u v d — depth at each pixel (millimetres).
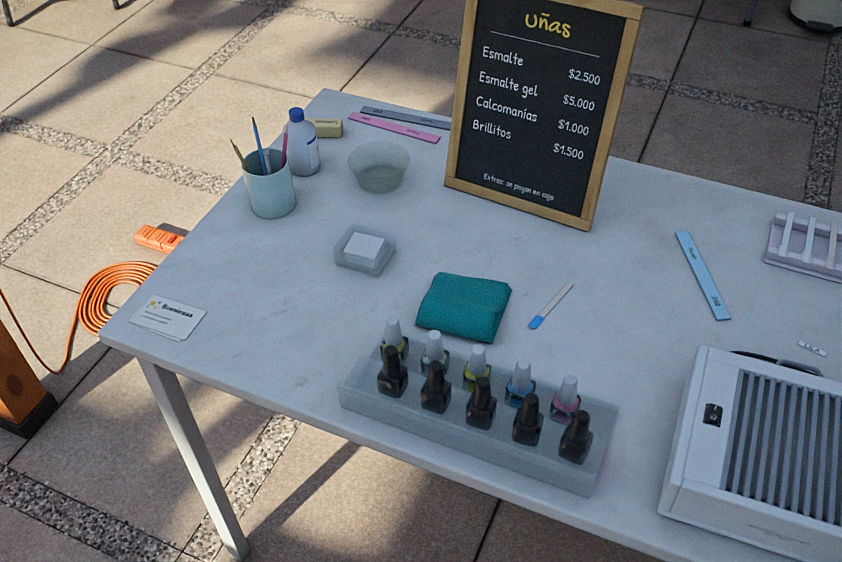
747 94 2736
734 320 1068
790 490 830
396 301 1108
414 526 1675
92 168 2541
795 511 798
